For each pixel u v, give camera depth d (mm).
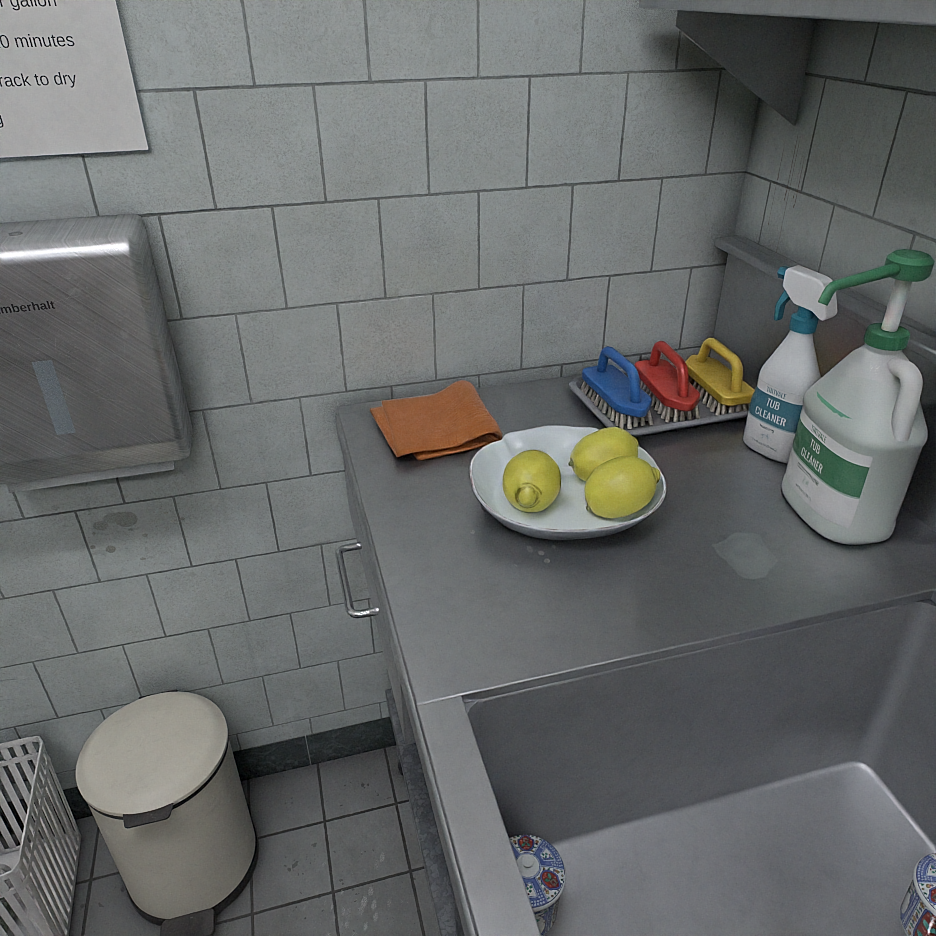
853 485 881
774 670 856
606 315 1312
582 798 888
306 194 1080
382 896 1462
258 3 949
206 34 951
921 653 888
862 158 1000
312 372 1223
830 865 897
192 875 1353
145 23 929
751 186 1233
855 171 1015
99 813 1252
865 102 982
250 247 1098
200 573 1366
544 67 1077
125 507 1259
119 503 1252
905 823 941
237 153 1030
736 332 1294
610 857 907
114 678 1437
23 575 1274
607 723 824
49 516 1231
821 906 857
